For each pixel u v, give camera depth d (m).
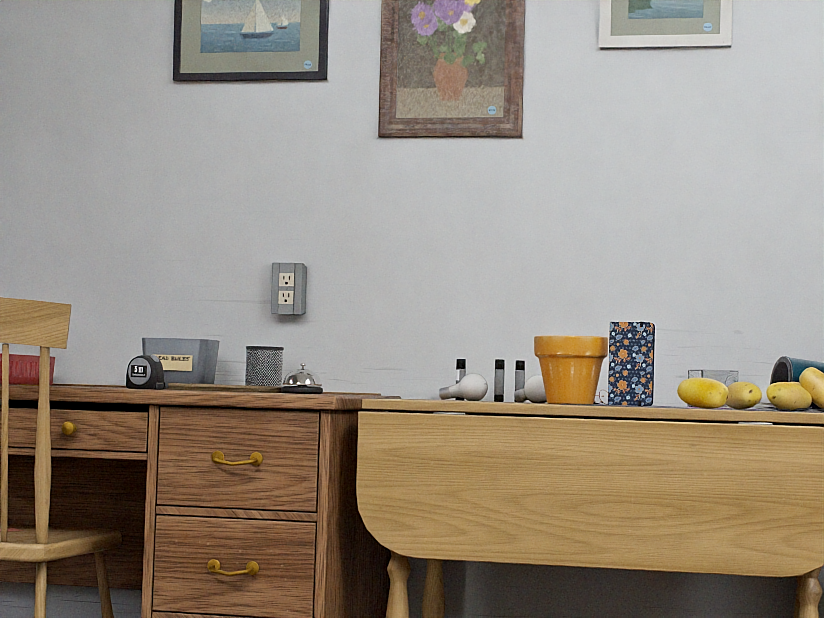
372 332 3.615
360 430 3.066
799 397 3.007
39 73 3.823
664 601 3.446
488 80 3.575
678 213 3.488
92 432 3.149
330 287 3.642
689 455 2.934
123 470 3.683
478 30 3.584
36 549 3.083
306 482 3.053
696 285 3.471
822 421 2.912
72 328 3.768
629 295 3.500
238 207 3.699
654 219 3.498
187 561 3.093
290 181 3.676
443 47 3.599
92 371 3.751
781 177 3.446
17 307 3.048
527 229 3.555
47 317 3.051
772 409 3.145
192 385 3.330
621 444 2.961
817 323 3.413
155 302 3.728
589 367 3.093
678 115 3.500
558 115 3.555
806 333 3.416
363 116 3.649
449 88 3.594
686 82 3.500
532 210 3.555
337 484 3.107
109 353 3.745
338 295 3.637
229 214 3.703
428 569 3.435
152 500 3.115
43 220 3.799
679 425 2.941
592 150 3.535
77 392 3.145
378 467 3.055
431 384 3.580
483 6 3.583
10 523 3.734
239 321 3.683
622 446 2.961
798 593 2.946
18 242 3.809
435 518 3.026
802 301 3.422
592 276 3.519
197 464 3.100
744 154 3.465
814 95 3.441
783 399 2.993
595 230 3.523
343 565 3.161
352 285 3.632
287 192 3.676
